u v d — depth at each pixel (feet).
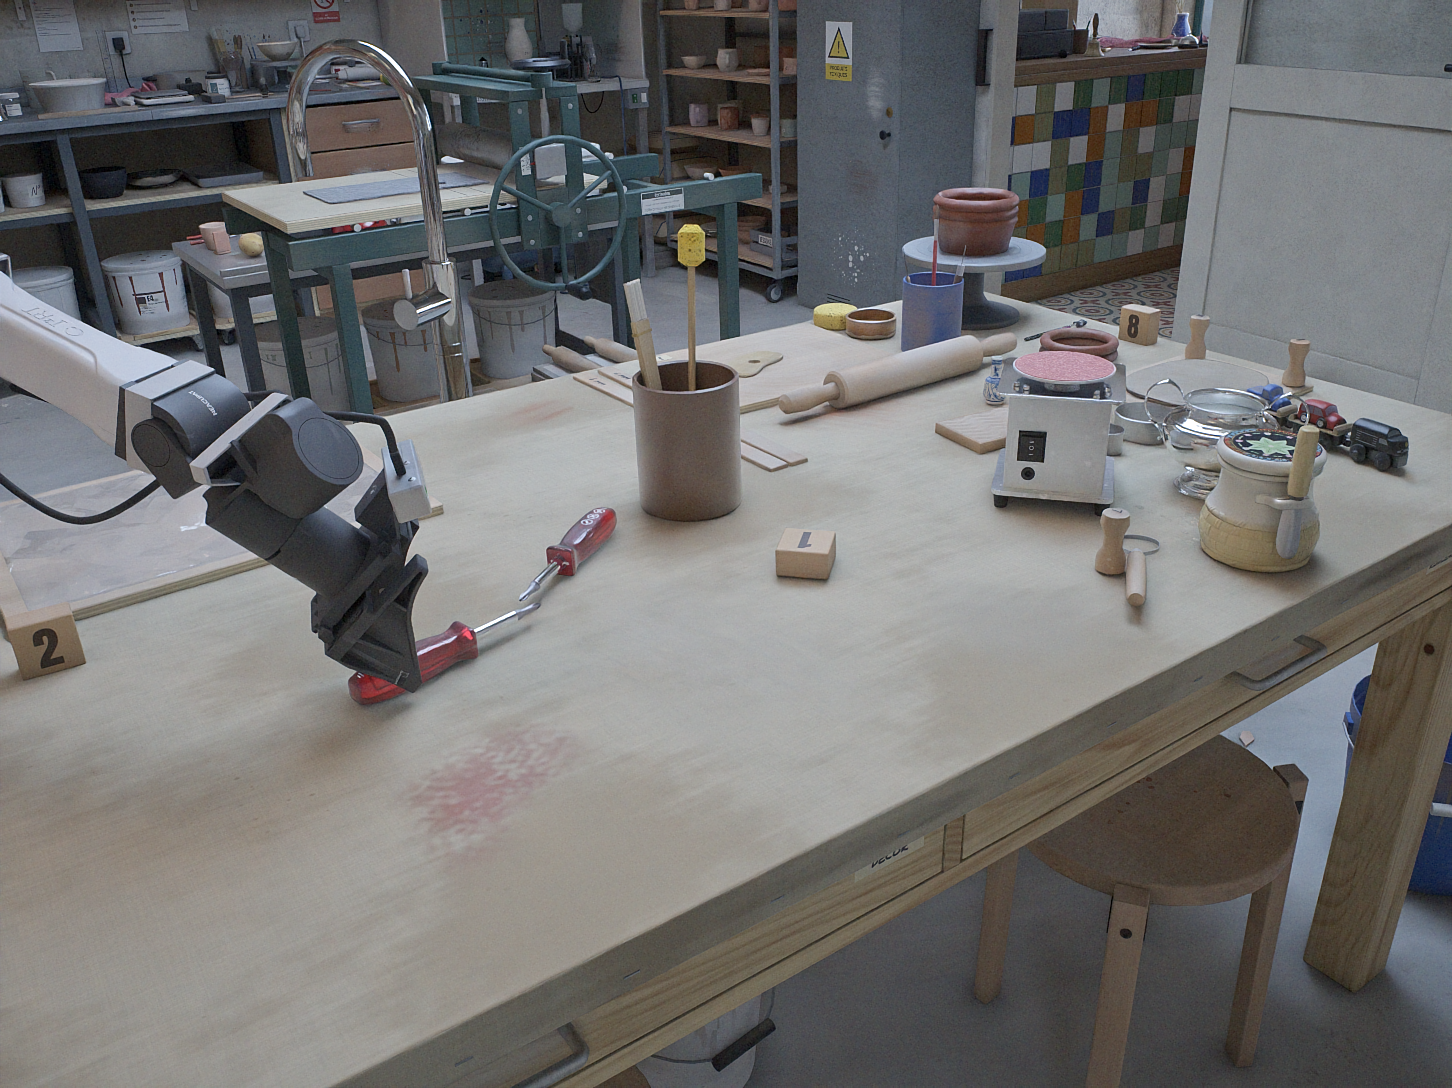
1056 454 4.056
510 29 16.675
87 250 13.980
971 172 14.948
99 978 2.318
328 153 15.098
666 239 18.581
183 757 2.973
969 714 3.047
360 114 15.157
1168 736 3.648
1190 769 4.532
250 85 16.172
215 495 2.863
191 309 15.801
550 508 4.271
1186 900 3.988
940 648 3.340
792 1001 5.528
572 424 5.039
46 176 15.081
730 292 10.337
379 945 2.382
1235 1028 5.086
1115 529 3.622
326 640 2.969
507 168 8.655
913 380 5.238
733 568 3.812
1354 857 5.262
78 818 2.766
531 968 2.317
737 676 3.240
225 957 2.362
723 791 2.795
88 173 14.070
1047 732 2.985
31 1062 2.138
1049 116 15.348
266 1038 2.178
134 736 3.061
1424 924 5.825
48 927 2.447
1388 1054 5.146
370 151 15.383
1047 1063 5.172
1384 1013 5.346
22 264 15.410
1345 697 7.610
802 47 15.036
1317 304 11.339
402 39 16.387
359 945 2.383
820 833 2.651
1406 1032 5.247
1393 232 10.535
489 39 17.532
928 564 3.798
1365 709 5.029
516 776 2.869
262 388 10.582
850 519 4.116
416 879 2.553
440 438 4.936
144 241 16.137
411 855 2.622
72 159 13.579
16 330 2.828
